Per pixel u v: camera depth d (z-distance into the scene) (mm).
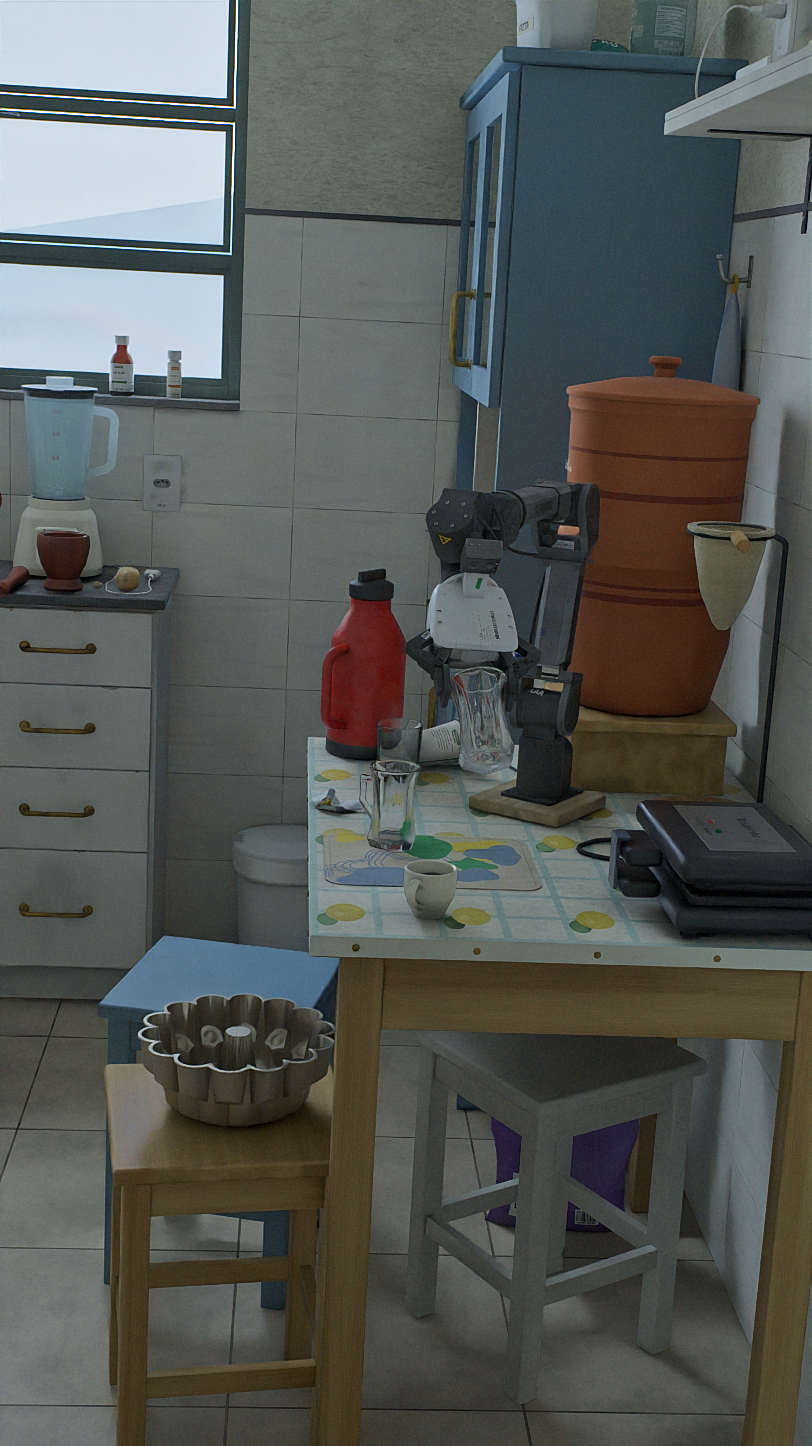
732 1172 2772
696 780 2643
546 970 2063
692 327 3029
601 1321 2681
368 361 3824
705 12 3277
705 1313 2717
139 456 3846
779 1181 2140
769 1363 2191
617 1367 2568
